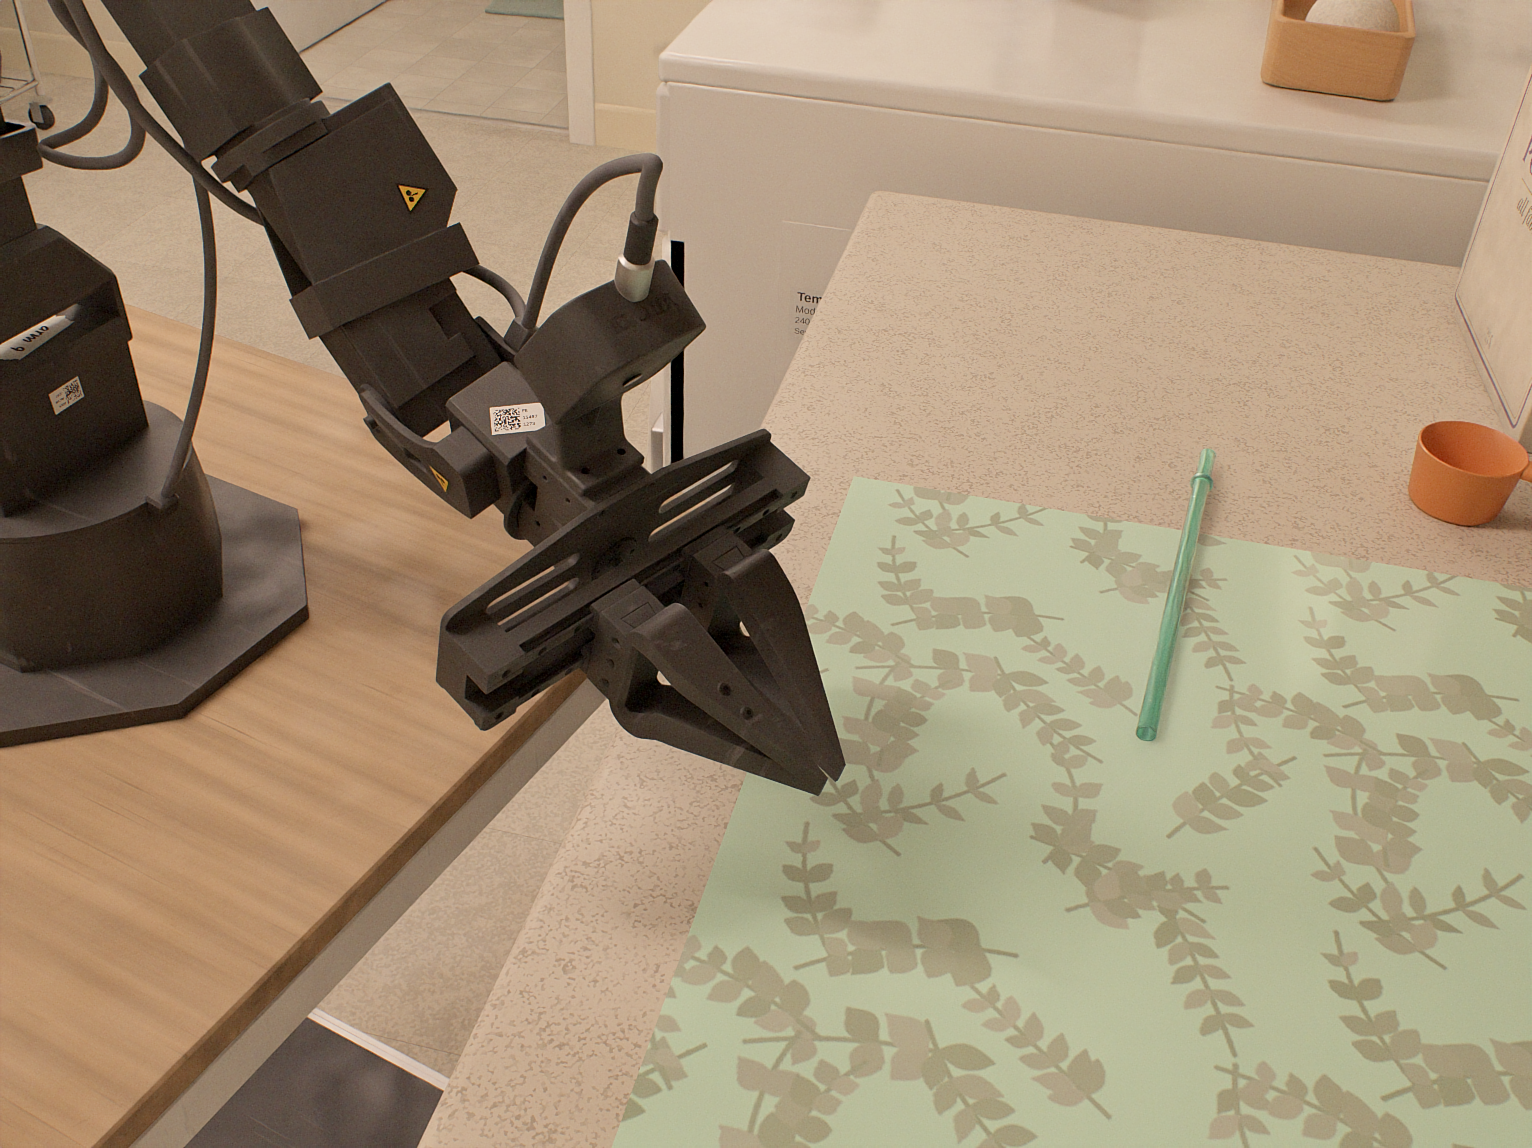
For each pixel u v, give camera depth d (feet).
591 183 1.518
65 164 1.997
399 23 13.772
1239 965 1.756
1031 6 4.128
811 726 1.640
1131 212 3.645
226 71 1.668
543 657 1.659
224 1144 3.896
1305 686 2.162
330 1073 4.075
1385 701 2.143
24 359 2.145
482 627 1.568
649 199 1.397
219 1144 3.895
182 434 2.180
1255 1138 1.576
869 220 3.424
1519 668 2.214
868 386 2.820
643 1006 1.689
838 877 1.841
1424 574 2.393
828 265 3.919
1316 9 3.621
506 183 10.953
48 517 2.166
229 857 2.019
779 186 3.825
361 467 2.783
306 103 1.724
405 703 2.275
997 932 1.782
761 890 1.819
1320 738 2.075
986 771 1.998
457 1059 5.068
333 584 2.500
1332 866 1.886
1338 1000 1.722
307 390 2.996
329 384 3.018
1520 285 2.777
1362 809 1.969
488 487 1.723
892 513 2.472
